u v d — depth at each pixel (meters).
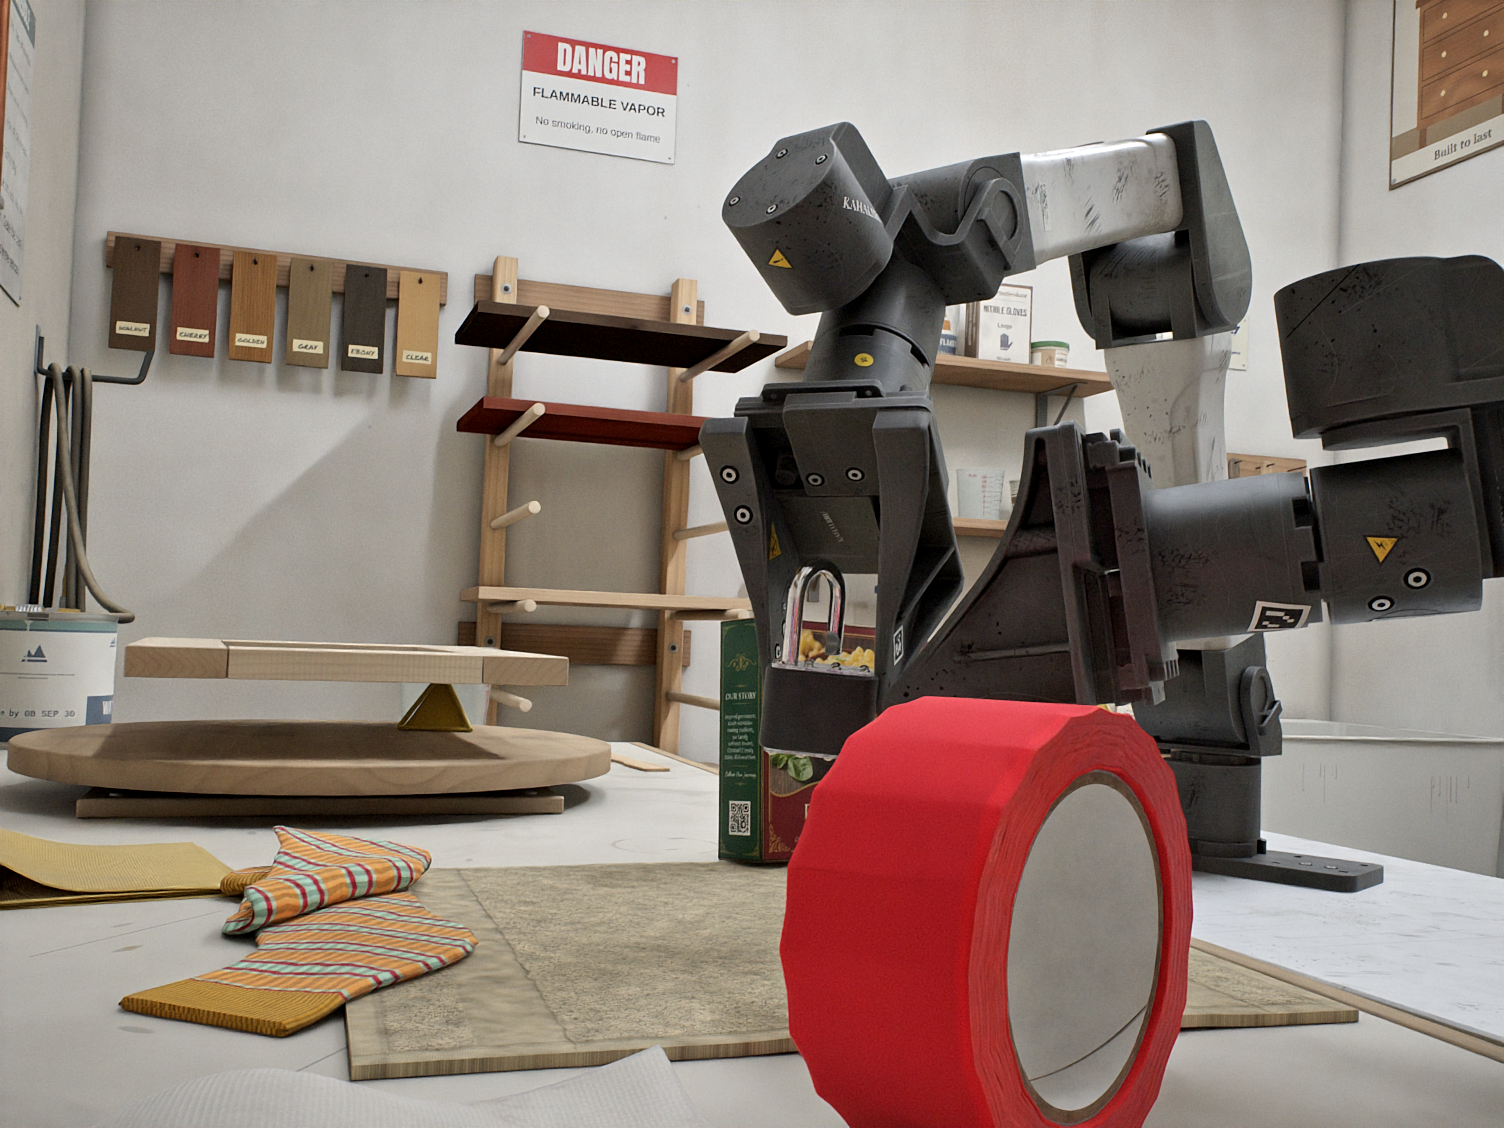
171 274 2.425
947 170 0.662
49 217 2.146
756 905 0.635
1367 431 0.485
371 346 2.485
